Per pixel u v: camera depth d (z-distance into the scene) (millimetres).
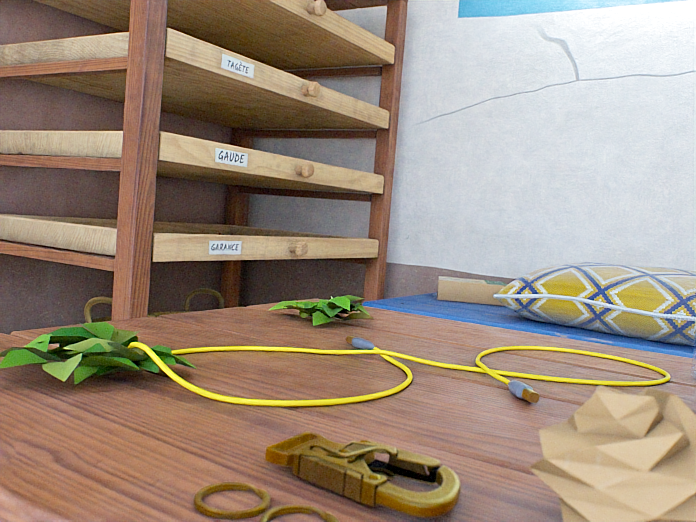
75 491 261
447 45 1704
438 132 1719
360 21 1833
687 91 1424
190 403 389
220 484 273
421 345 633
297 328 671
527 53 1600
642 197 1470
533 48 1592
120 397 390
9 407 356
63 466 284
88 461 292
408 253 1764
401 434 365
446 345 644
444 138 1711
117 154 1097
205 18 1388
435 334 703
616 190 1498
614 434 226
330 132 1752
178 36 1056
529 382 515
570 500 224
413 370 531
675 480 206
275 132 1845
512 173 1620
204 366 481
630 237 1483
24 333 543
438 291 1471
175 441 325
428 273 1735
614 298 1132
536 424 404
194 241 1131
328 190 1751
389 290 1794
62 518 241
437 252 1722
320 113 1497
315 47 1555
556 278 1194
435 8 1719
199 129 1833
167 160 1062
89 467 286
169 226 1713
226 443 328
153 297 1750
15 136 1239
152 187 1038
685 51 1426
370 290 1701
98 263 1089
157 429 340
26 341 515
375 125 1617
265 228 2007
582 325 1180
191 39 1080
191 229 1781
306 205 1930
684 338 1078
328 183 1461
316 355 550
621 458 212
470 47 1672
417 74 1747
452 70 1697
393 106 1671
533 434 383
